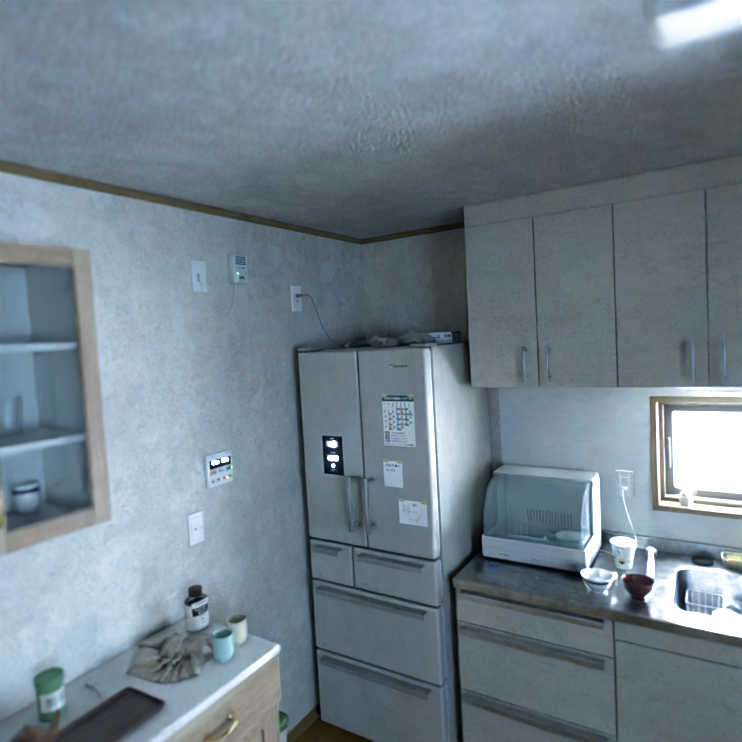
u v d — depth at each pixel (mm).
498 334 2354
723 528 2282
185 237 2087
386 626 2373
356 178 1910
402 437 2257
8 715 1543
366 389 2333
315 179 1895
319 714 2716
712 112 1479
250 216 2364
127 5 879
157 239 1982
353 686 2495
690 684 1831
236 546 2279
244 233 2348
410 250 2951
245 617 1873
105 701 1556
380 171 1844
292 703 2558
